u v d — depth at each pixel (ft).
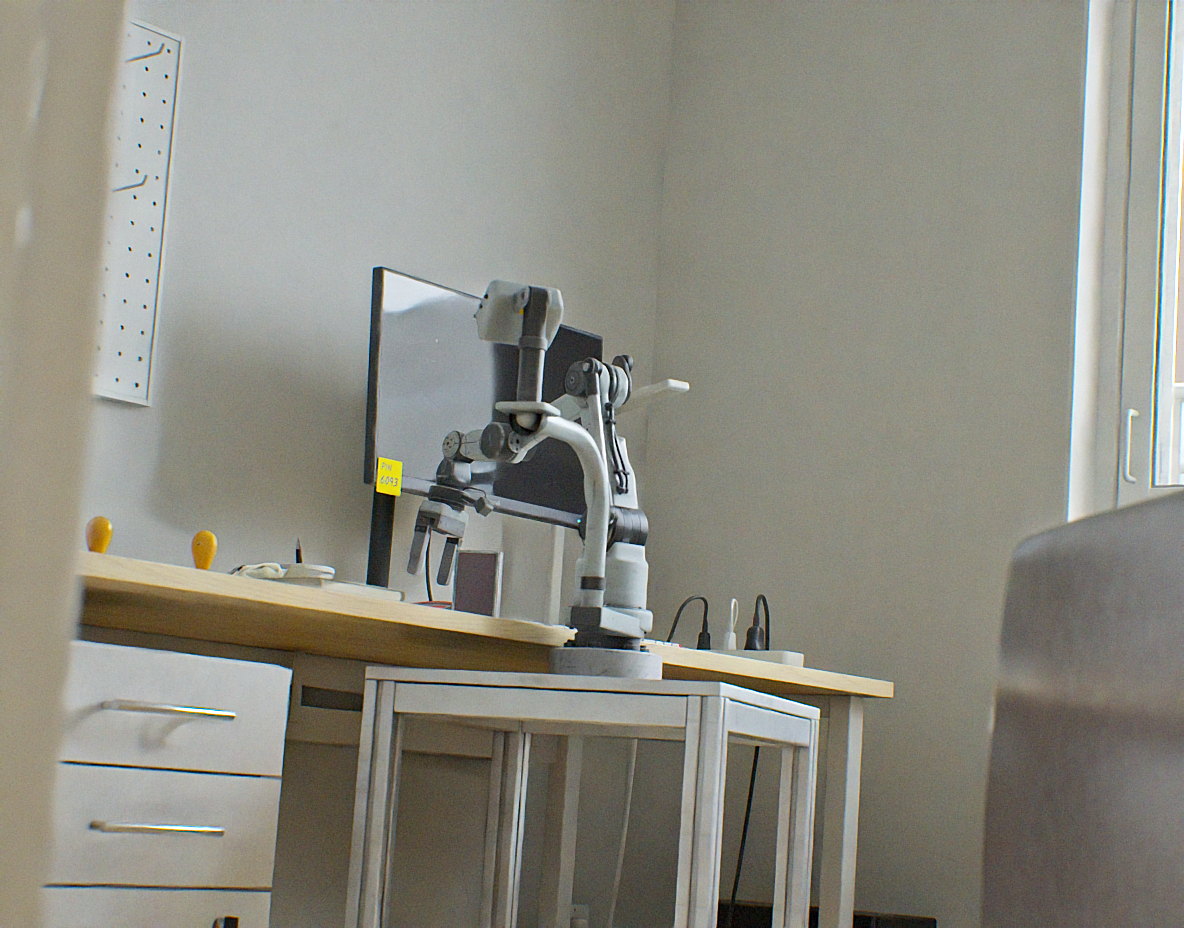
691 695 9.409
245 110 12.347
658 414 14.897
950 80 14.014
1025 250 13.545
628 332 14.810
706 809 9.316
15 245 2.605
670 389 13.063
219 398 12.131
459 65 13.664
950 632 13.451
